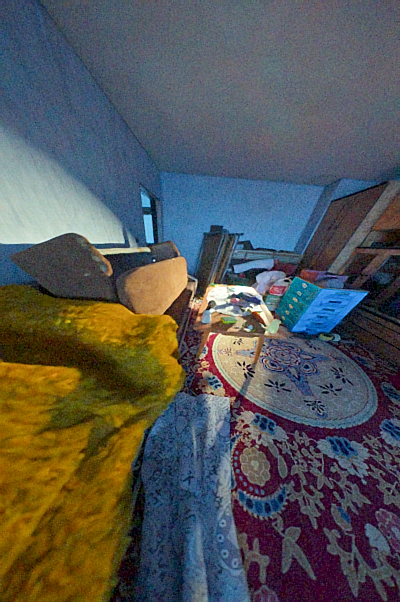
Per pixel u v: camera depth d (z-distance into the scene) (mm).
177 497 543
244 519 523
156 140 1756
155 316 827
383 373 1235
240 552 466
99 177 1288
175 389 674
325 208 2511
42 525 308
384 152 1646
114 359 604
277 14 740
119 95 1233
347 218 2100
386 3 682
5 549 253
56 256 655
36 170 844
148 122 1494
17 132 745
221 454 664
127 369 587
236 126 1454
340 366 1273
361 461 695
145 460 627
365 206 1871
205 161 2121
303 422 834
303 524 523
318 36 804
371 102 1124
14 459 312
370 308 1703
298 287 1750
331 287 1399
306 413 882
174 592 395
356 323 1758
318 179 2376
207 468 596
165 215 2929
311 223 2815
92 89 1106
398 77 956
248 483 603
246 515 531
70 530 307
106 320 650
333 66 927
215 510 500
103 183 1342
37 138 827
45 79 824
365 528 525
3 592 251
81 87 1025
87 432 402
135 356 576
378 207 1800
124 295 773
